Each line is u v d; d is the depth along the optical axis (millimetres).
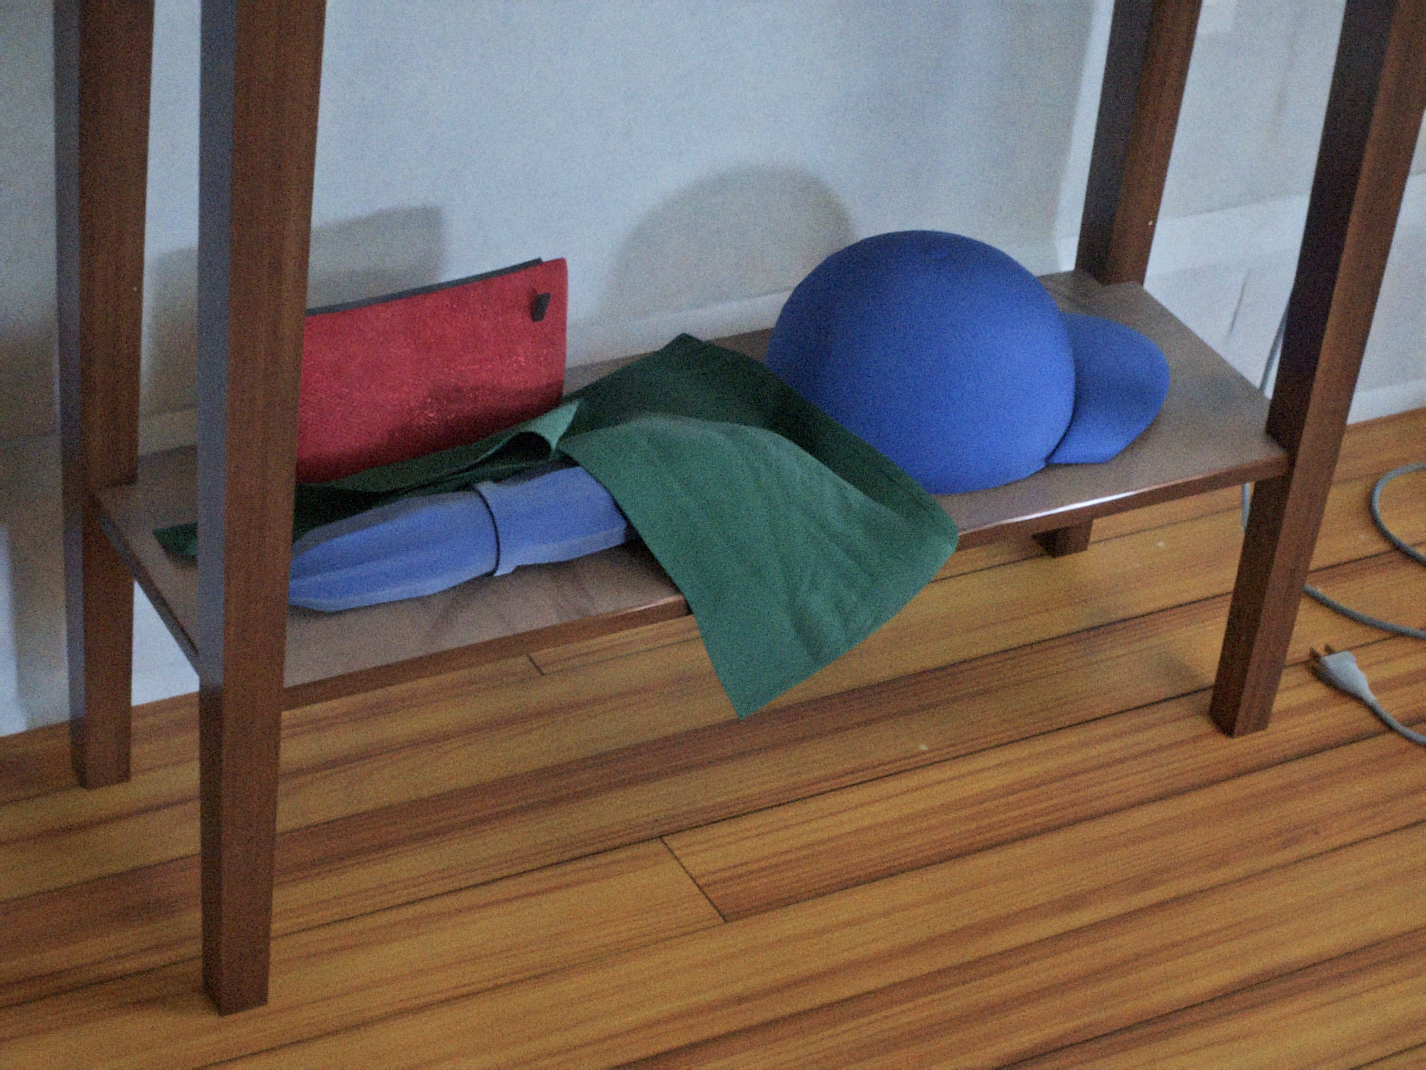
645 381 2104
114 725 2062
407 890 2039
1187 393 2159
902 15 2171
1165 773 2203
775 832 2117
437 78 2027
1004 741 2214
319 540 1864
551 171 2107
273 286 1661
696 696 2220
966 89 2232
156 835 2055
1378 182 2001
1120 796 2179
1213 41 2315
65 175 1849
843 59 2169
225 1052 1910
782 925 2047
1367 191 2001
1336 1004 2036
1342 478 2510
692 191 2170
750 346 2151
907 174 2249
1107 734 2231
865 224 2256
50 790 2078
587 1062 1935
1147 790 2187
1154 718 2249
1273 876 2129
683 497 1944
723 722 2201
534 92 2067
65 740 2118
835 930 2048
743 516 1953
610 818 2112
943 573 2360
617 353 2200
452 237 2099
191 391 2068
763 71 2143
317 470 1954
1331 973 2058
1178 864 2129
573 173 2116
